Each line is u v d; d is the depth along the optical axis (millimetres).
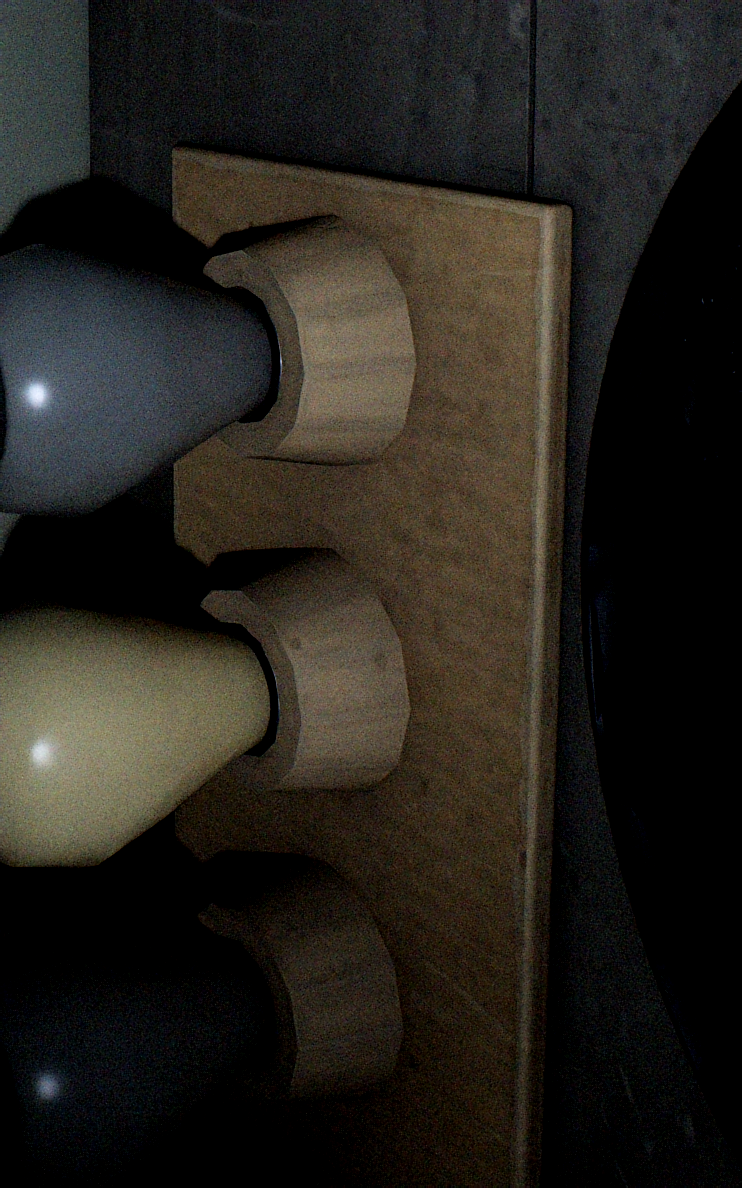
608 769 398
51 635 427
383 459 451
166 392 413
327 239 449
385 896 465
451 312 426
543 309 401
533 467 408
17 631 429
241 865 519
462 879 439
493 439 418
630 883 395
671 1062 397
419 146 442
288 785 456
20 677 418
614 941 409
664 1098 400
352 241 447
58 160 574
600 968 413
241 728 446
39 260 417
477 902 435
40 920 605
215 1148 543
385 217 443
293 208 473
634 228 387
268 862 508
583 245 400
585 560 398
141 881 582
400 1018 463
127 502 569
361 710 448
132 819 422
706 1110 390
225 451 509
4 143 565
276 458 454
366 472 457
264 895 477
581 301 402
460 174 431
